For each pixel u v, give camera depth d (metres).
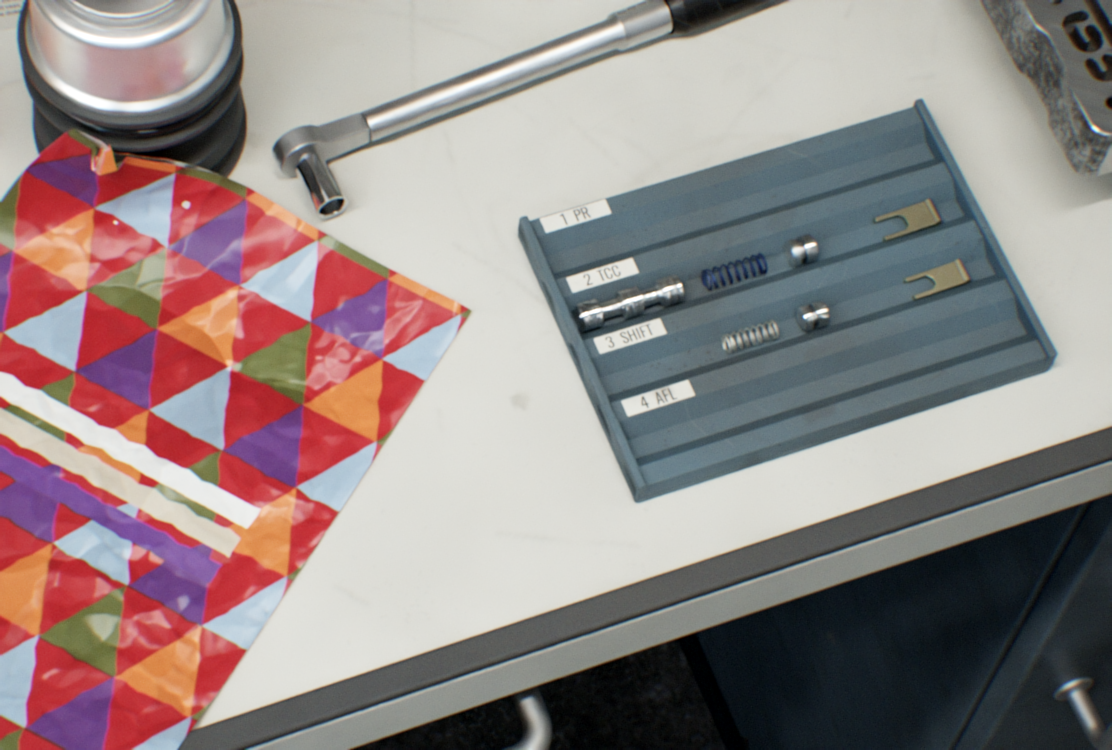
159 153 1.162
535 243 1.169
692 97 1.229
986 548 1.415
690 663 2.089
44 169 1.150
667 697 2.082
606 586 1.113
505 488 1.130
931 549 1.167
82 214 1.167
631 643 1.129
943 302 1.173
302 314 1.161
